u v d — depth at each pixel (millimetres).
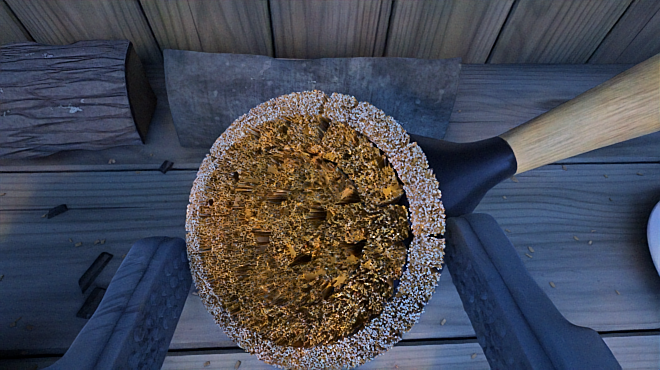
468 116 363
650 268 275
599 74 410
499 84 394
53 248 267
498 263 75
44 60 289
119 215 285
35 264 260
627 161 340
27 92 284
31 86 284
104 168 314
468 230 85
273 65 279
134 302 72
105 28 358
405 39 384
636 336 246
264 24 362
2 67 282
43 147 303
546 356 58
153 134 335
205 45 379
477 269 76
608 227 295
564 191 314
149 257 82
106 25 355
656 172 330
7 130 289
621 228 294
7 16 343
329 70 280
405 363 231
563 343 59
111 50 299
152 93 346
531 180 320
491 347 71
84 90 290
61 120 293
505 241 81
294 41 380
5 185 297
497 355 69
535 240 285
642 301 260
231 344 236
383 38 381
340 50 392
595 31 386
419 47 393
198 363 227
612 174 327
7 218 280
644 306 258
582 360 56
